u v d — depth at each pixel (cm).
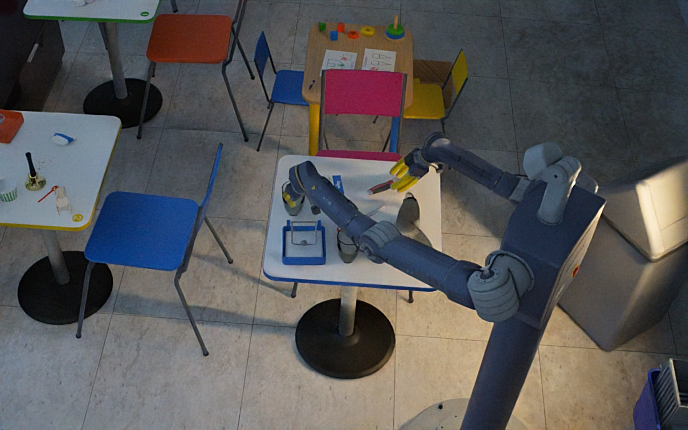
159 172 425.9
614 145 446.3
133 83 464.1
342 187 316.7
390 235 248.8
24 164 321.4
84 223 303.4
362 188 316.9
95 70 475.0
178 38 420.1
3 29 426.5
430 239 302.2
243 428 338.9
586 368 359.6
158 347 361.7
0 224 303.8
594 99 469.3
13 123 334.8
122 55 483.7
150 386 349.8
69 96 460.8
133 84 463.5
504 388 274.2
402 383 353.4
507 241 218.4
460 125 452.5
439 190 317.2
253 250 395.8
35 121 336.5
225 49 415.2
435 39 499.1
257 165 430.2
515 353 258.9
